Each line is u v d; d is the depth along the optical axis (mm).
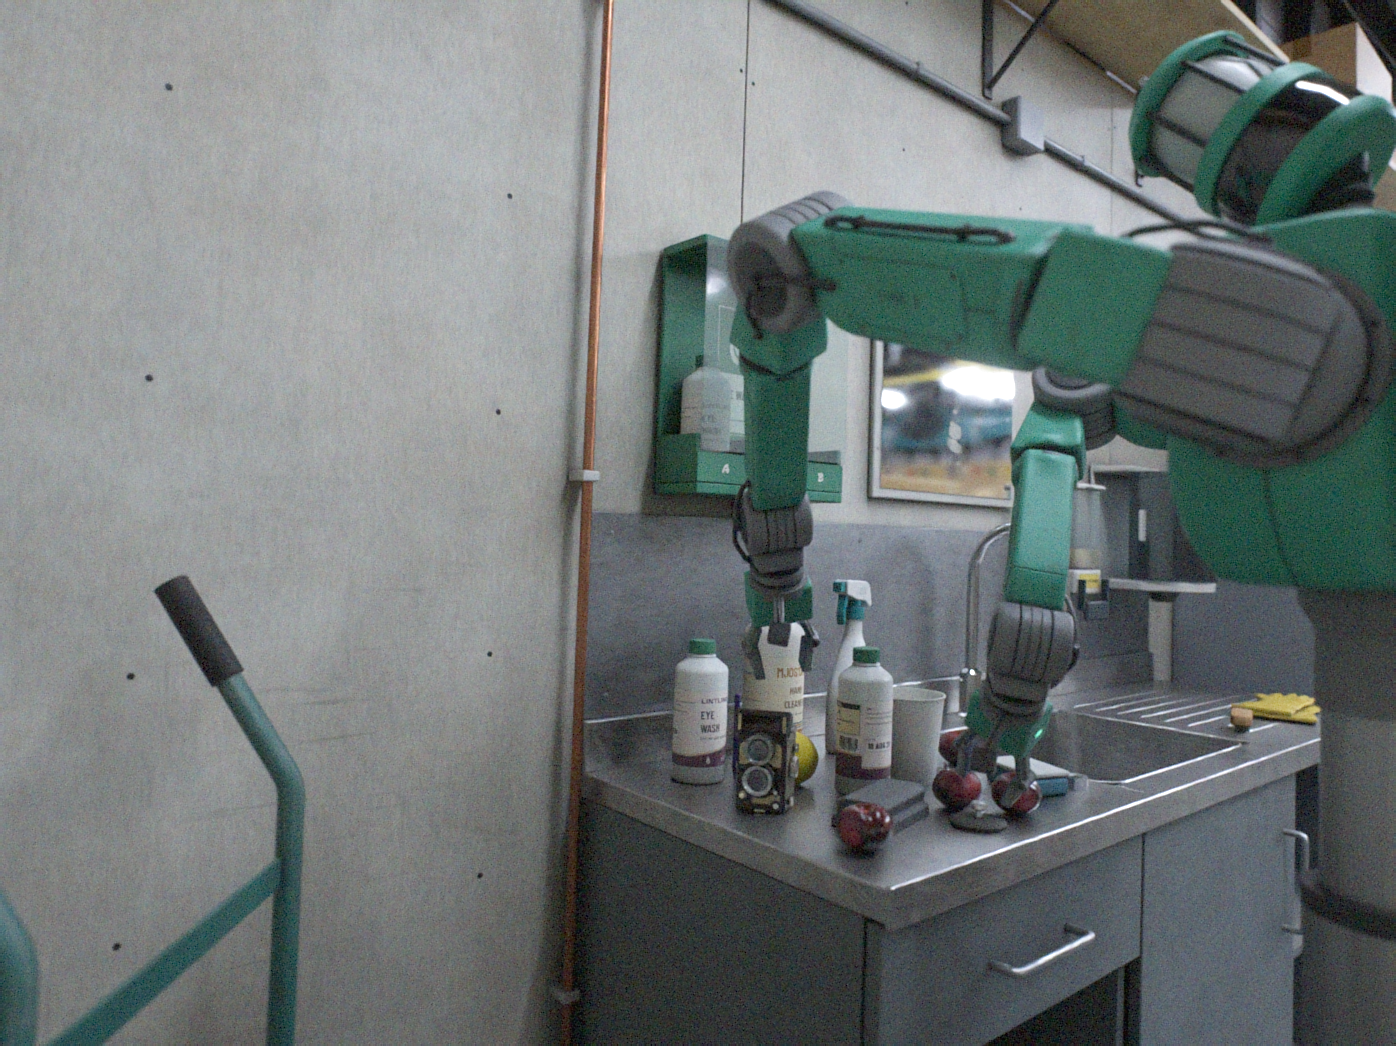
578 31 1331
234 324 1035
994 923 1021
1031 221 644
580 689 1273
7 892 894
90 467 945
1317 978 699
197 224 1012
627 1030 1188
